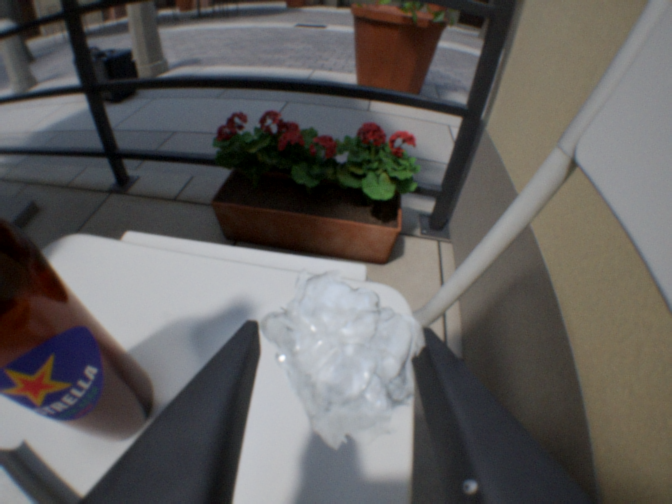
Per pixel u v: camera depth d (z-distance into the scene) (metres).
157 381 0.181
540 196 0.148
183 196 1.031
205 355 0.199
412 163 0.811
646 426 0.192
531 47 0.518
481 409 0.071
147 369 0.185
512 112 0.616
